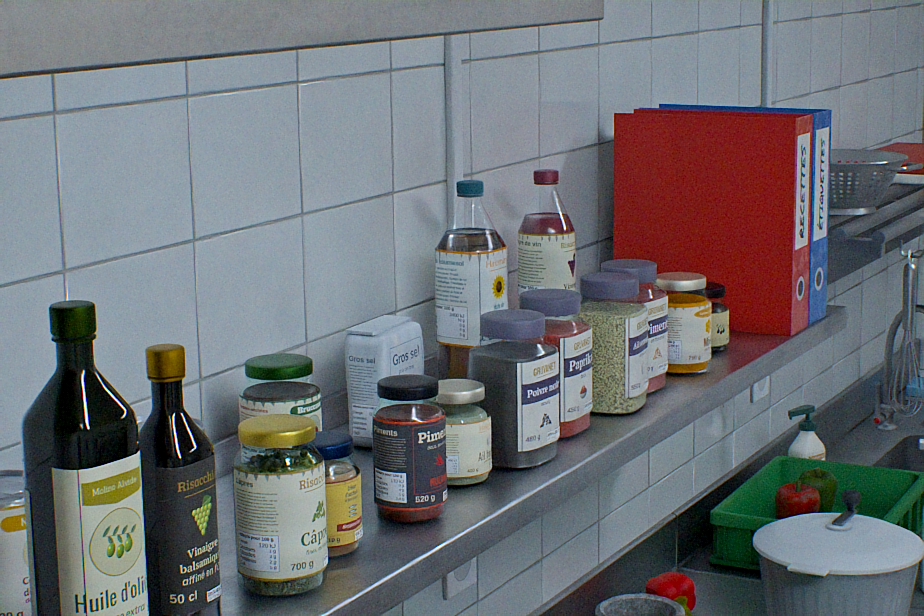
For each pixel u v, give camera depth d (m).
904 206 3.382
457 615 2.484
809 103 3.628
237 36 0.602
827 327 2.726
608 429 2.113
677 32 2.991
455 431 1.874
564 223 2.378
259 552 1.567
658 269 2.686
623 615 2.756
